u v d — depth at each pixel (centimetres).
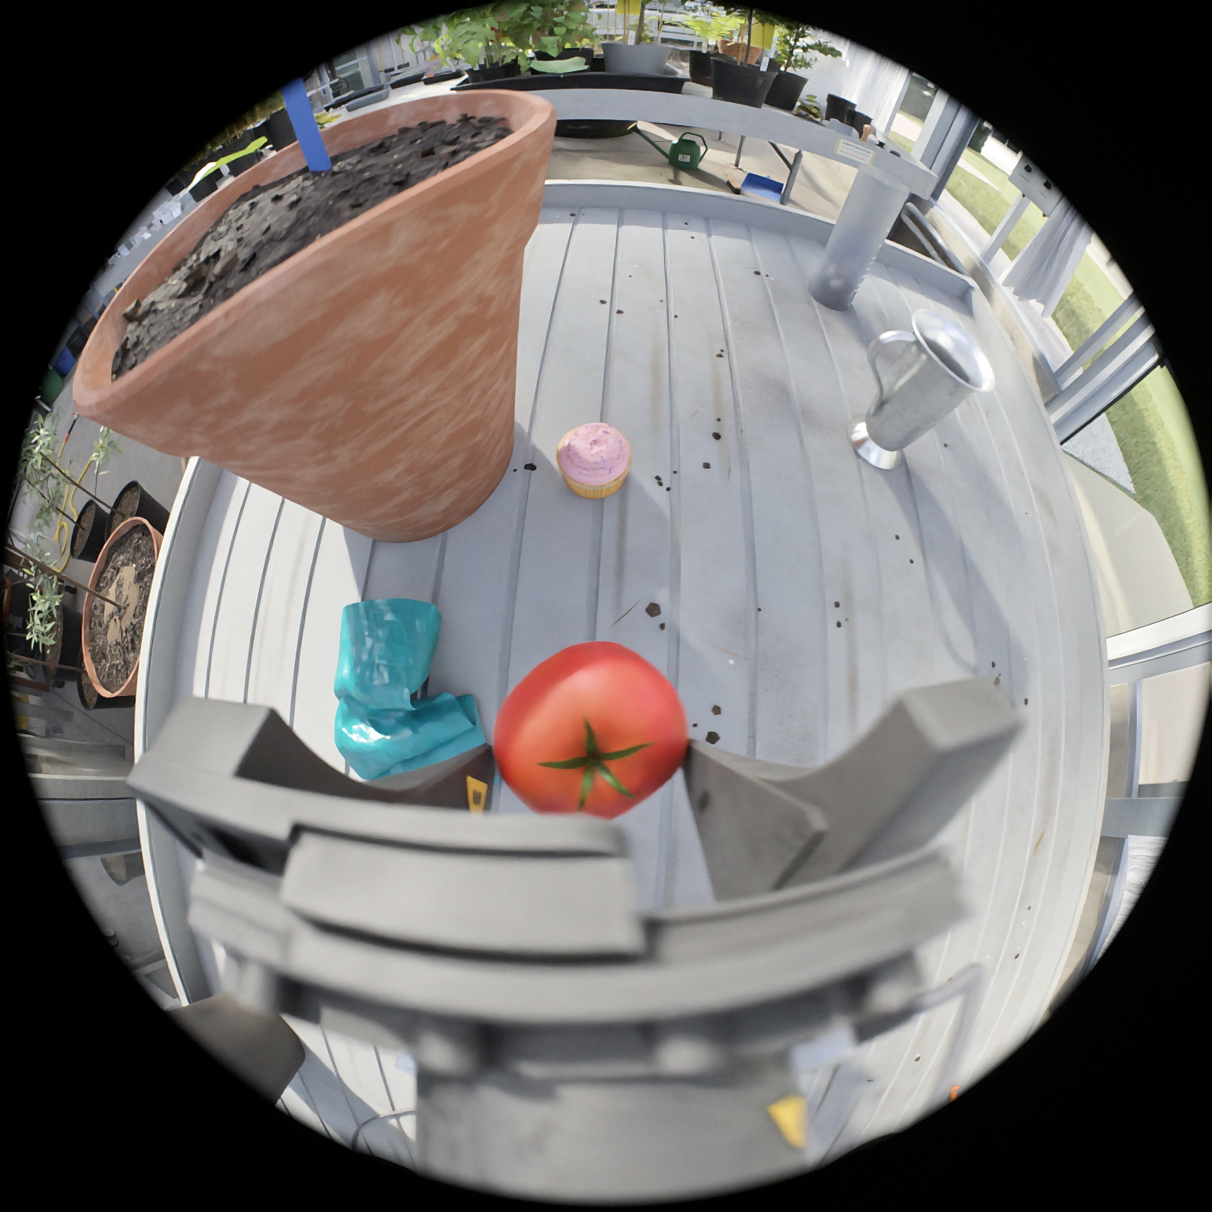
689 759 14.0
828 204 183.3
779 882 7.3
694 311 46.0
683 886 31.3
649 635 36.3
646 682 13.2
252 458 16.7
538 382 42.7
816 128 74.9
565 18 46.0
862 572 38.3
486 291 17.5
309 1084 20.5
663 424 41.4
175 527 33.1
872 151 76.2
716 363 43.8
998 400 46.9
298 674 34.7
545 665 14.1
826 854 5.9
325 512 27.3
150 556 73.4
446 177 9.3
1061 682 36.3
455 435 25.5
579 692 12.7
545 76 70.0
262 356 10.3
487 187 10.8
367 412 17.8
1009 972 25.8
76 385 7.9
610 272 47.6
